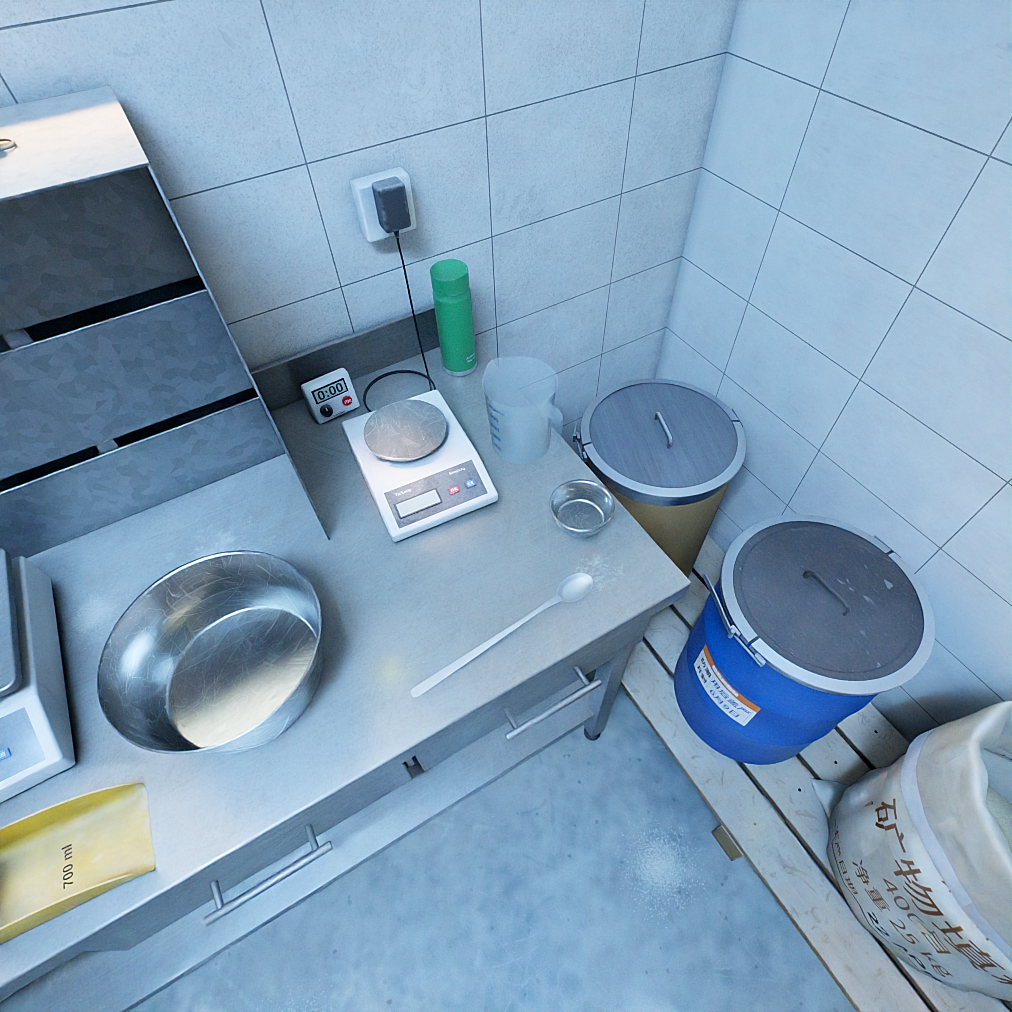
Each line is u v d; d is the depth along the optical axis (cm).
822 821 129.8
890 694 143.0
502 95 94.3
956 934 90.5
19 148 58.9
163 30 69.3
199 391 87.9
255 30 73.5
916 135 88.8
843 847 113.7
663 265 140.6
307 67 78.8
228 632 83.8
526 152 103.1
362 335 109.8
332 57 79.5
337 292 103.1
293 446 105.2
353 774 72.2
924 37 82.9
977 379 95.8
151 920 75.7
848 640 102.1
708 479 123.8
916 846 94.5
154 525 95.6
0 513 85.3
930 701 133.0
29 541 90.7
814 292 114.9
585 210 118.0
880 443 116.3
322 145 86.1
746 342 135.4
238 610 85.6
